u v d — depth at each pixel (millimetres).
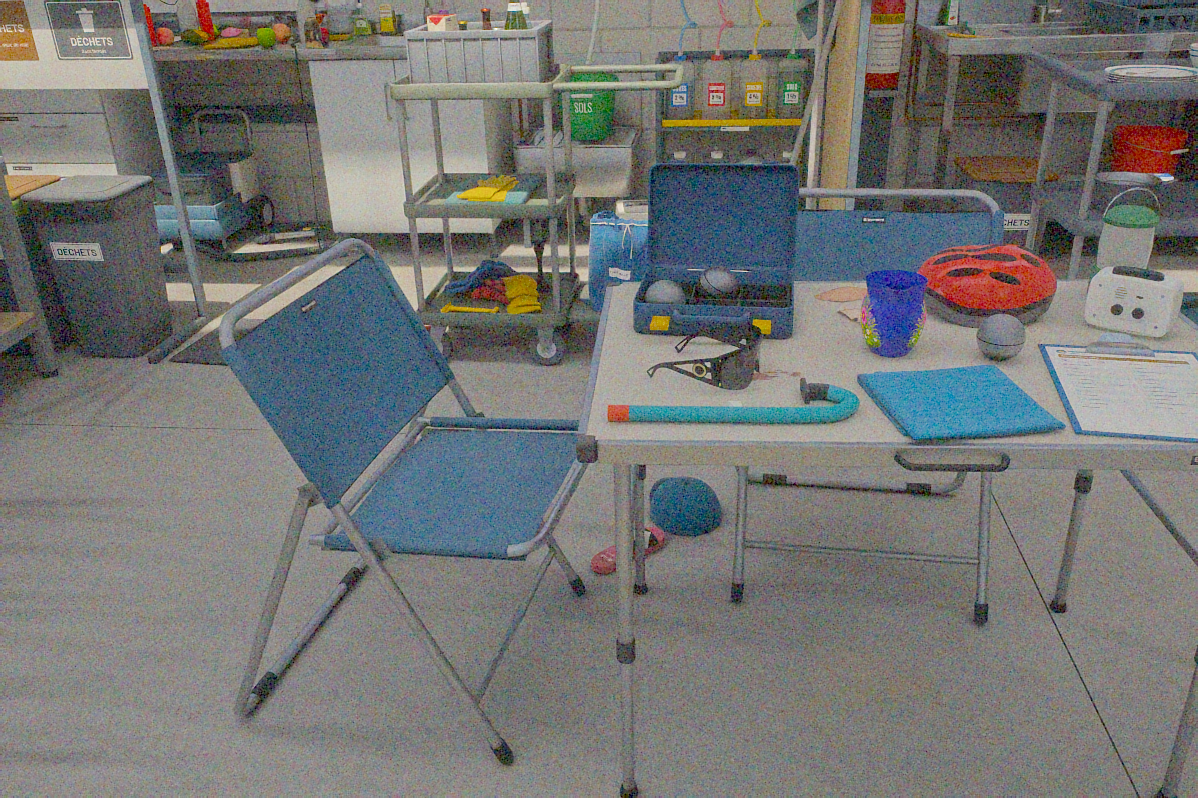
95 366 3468
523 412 3047
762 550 2345
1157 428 1341
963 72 4504
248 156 4822
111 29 3387
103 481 2733
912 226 2156
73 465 2821
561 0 4551
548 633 2091
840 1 3413
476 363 3400
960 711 1857
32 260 3427
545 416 3017
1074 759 1747
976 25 4277
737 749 1786
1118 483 2576
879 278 1611
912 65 4498
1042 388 1475
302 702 1927
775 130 4695
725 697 1905
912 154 4581
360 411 1813
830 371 1551
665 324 1664
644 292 1816
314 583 2277
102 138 4395
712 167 1829
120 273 3386
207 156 4794
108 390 3281
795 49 4509
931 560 2095
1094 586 2188
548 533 1630
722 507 2521
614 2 4531
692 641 2055
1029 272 1669
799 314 1778
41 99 4349
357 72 4154
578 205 4750
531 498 1740
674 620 2119
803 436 1359
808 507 2510
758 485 2614
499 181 3324
